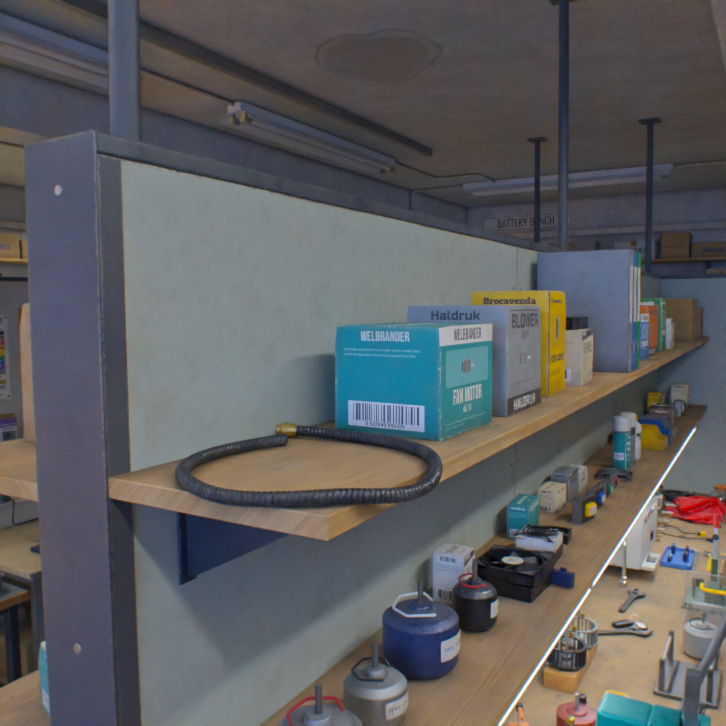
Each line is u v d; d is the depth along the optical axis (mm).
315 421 956
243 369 824
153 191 696
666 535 3006
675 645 2023
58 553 698
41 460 702
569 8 2245
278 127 3544
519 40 2521
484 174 5099
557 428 2028
